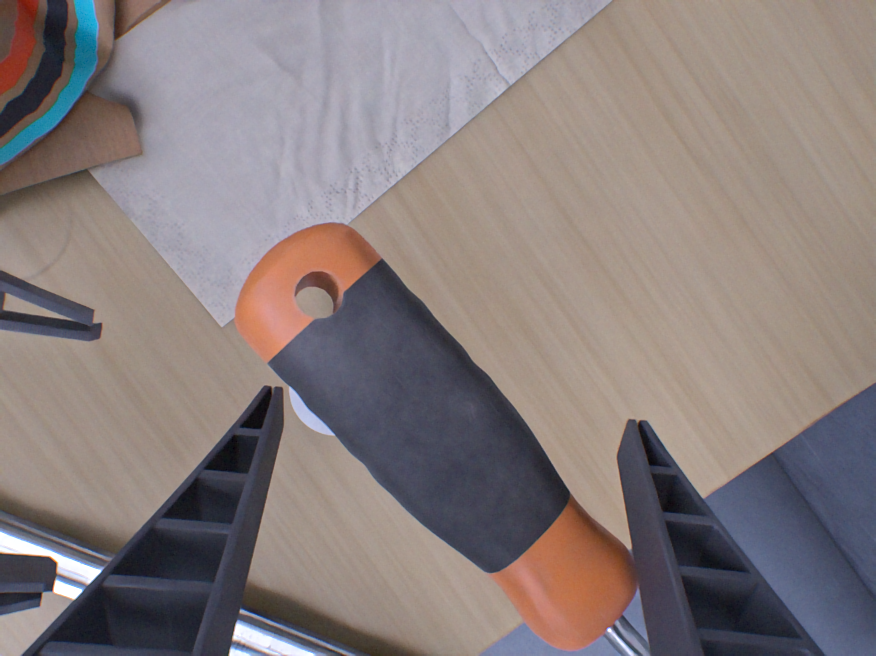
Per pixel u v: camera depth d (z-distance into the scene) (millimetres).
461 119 416
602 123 419
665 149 421
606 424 430
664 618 146
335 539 430
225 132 414
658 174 422
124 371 422
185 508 154
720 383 430
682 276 426
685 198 423
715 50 418
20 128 373
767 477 1357
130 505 426
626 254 424
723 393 430
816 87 421
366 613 434
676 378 429
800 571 1370
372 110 415
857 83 421
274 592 432
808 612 1375
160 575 152
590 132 419
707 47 418
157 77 411
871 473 1022
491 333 425
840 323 429
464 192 420
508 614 435
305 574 431
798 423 432
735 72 419
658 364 428
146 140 413
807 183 424
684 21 417
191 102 413
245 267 419
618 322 426
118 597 136
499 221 421
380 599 433
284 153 415
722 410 431
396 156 416
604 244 423
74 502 426
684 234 424
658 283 426
